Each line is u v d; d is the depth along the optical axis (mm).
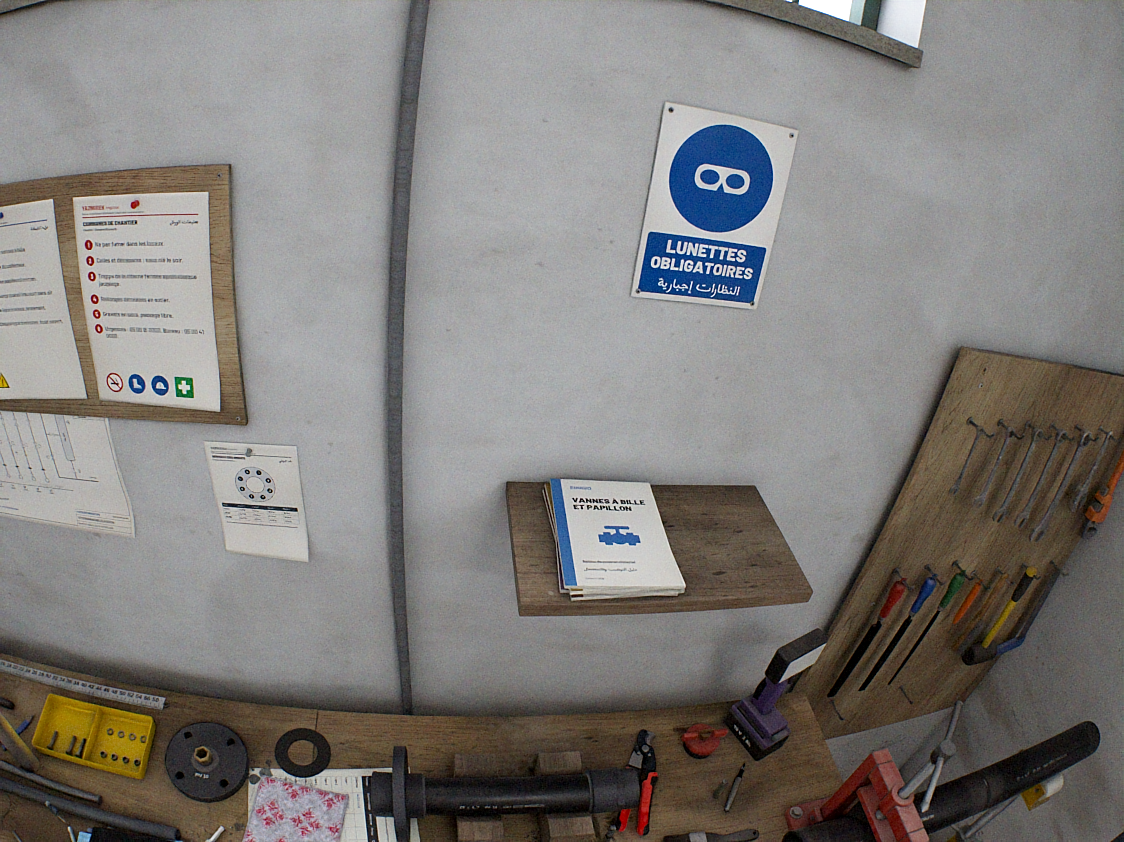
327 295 772
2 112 539
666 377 906
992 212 833
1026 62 703
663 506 958
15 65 512
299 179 690
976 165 789
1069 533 1275
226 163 661
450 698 1228
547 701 1274
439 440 906
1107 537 1244
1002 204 827
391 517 930
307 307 775
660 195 764
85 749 821
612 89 692
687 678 1303
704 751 1092
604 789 912
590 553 822
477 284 796
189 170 644
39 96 547
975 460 1055
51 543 899
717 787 1026
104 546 918
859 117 739
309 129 662
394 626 1093
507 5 624
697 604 805
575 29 649
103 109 585
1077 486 1180
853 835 839
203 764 891
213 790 860
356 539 978
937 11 662
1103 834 988
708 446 980
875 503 1112
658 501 966
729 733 1168
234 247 717
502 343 843
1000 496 1128
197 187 657
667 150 735
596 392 902
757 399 948
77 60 541
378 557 1003
